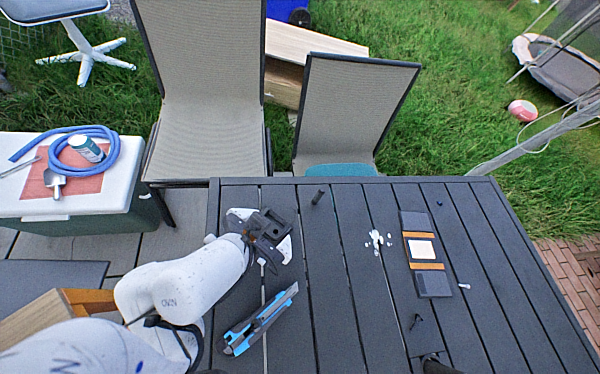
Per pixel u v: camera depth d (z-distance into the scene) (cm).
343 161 106.4
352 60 71.0
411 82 81.5
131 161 89.3
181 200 123.7
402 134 184.4
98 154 82.6
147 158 81.3
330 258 53.0
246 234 35.4
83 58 143.1
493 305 55.7
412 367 45.8
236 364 40.4
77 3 114.4
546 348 53.3
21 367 11.5
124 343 16.5
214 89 94.9
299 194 59.4
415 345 47.8
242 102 99.7
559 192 183.6
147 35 76.5
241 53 85.6
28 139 85.1
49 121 128.5
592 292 150.2
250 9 75.2
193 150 84.9
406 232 60.1
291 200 58.1
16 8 103.2
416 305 51.9
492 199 72.8
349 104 85.0
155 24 74.6
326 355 43.8
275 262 40.5
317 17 222.0
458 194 70.8
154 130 88.1
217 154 86.0
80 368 13.0
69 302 40.7
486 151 188.4
